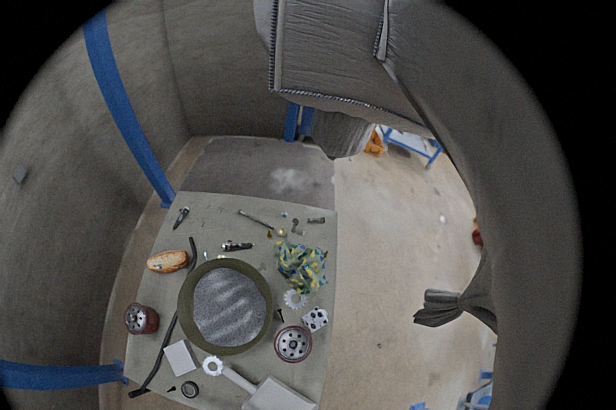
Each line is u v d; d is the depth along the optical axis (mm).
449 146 211
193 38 705
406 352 1116
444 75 87
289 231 674
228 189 1460
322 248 657
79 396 568
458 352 1086
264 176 1529
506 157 59
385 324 1198
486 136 78
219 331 491
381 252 1411
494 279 142
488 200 121
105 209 979
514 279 81
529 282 53
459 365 1035
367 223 1506
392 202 1631
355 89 375
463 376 983
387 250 1422
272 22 195
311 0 112
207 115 1613
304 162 1628
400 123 492
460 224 1652
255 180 1507
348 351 1125
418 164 1990
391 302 1261
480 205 154
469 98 70
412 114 409
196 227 663
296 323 559
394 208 1603
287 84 391
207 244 640
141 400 877
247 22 621
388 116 470
